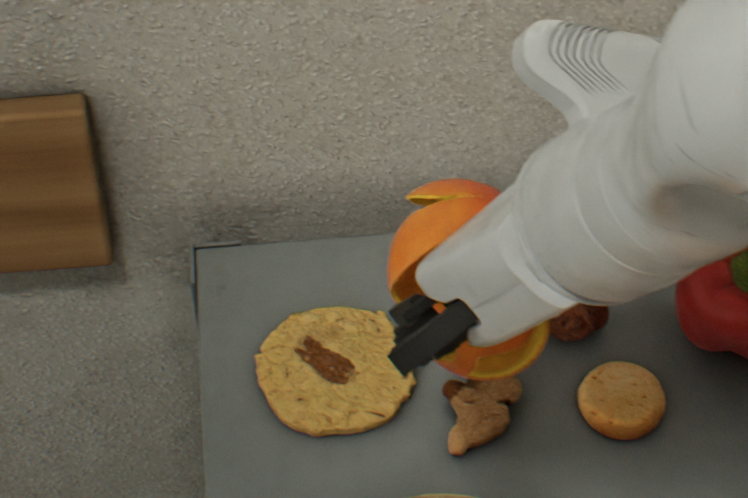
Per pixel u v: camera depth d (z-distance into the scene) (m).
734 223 0.619
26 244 1.062
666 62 0.547
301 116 1.055
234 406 0.985
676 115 0.540
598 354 1.032
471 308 0.753
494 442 0.981
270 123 1.055
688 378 1.024
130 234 1.100
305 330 1.016
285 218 1.115
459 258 0.738
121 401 1.216
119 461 1.266
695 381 1.023
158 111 1.031
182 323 1.169
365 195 1.113
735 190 0.553
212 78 1.021
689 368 1.029
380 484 0.955
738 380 1.025
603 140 0.640
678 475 0.973
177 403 1.229
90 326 1.155
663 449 0.986
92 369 1.186
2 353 1.159
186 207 1.092
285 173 1.087
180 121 1.040
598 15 1.041
